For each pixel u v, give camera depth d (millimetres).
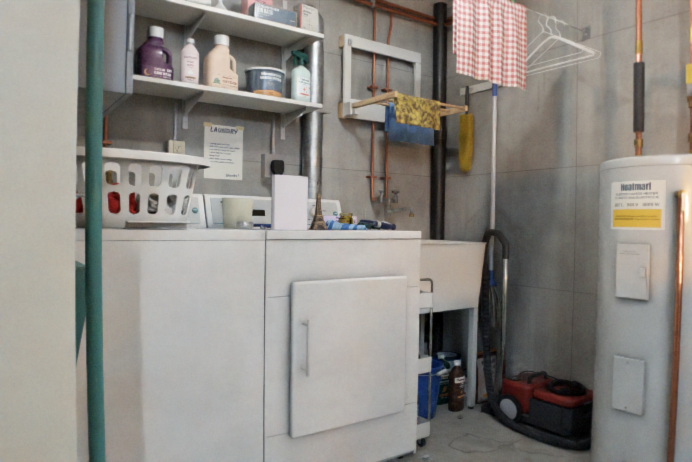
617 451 1861
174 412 1562
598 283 2008
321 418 1830
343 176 2882
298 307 1768
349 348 1891
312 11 2473
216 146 2467
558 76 2633
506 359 2894
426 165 3229
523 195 2809
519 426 2392
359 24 2920
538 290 2731
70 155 560
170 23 2330
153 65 2112
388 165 3059
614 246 1893
